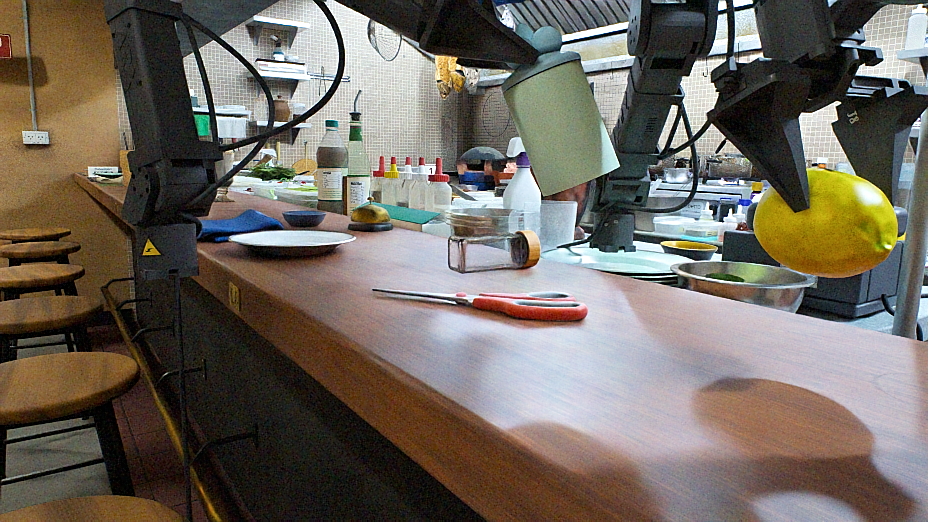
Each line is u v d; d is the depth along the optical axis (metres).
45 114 3.514
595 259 0.987
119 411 2.577
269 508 1.687
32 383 1.141
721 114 0.403
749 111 0.403
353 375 0.450
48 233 3.130
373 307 0.560
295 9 4.236
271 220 0.986
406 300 0.590
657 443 0.302
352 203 1.469
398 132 4.826
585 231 2.928
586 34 3.859
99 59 3.625
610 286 0.676
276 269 0.732
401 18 0.482
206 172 0.679
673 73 0.709
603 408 0.344
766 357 0.440
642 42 0.677
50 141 3.546
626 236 0.920
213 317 2.088
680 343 0.470
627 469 0.276
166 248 0.657
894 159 0.408
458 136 5.126
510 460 0.300
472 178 4.551
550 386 0.375
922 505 0.252
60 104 3.548
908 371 0.417
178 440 1.782
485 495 0.320
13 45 3.388
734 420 0.331
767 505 0.250
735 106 0.392
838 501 0.254
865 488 0.264
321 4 0.567
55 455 2.196
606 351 0.446
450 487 0.348
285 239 0.925
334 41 4.426
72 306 1.700
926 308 0.845
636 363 0.421
